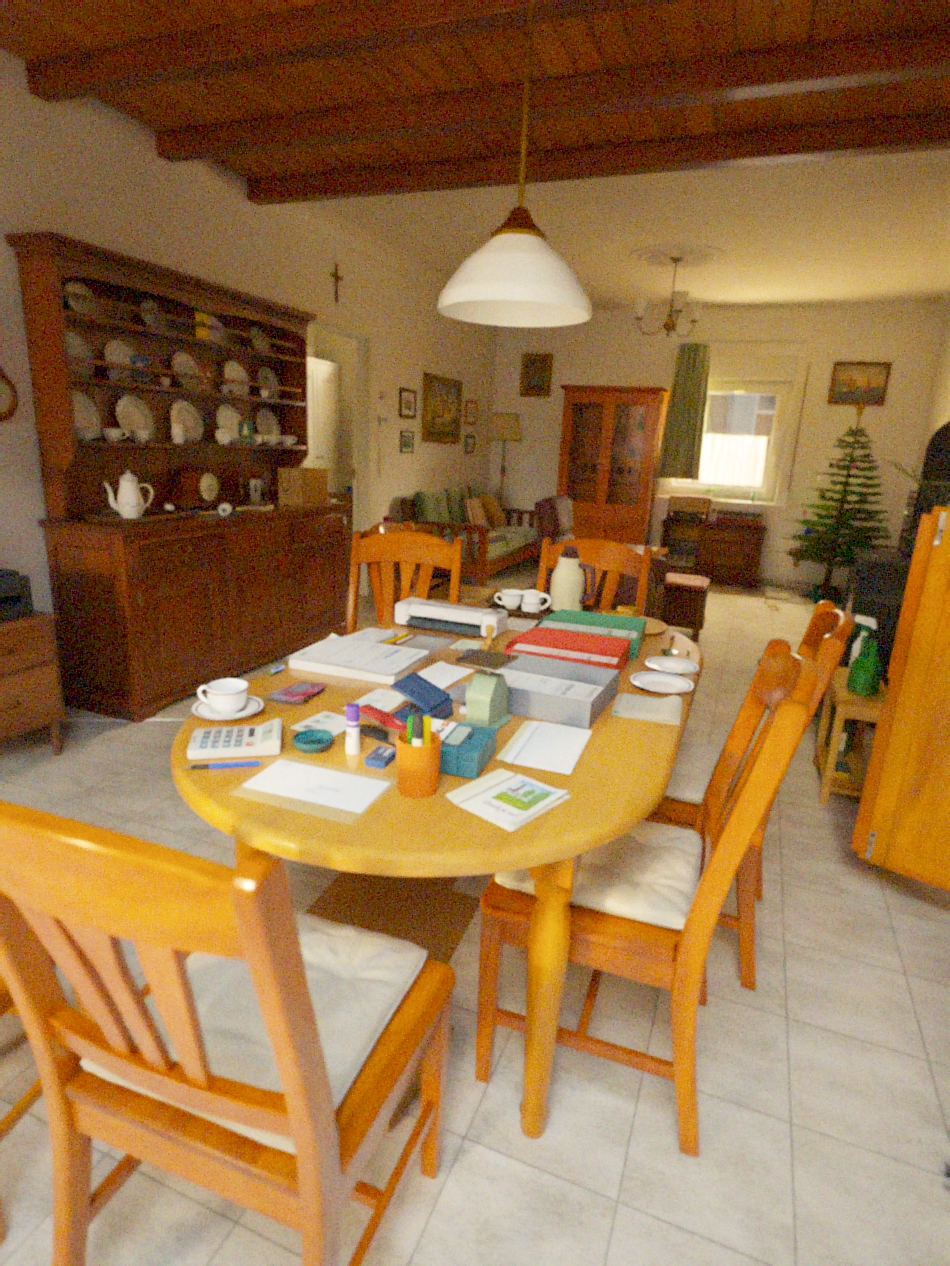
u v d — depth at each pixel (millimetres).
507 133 3328
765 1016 1748
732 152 3208
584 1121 1452
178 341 3673
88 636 3288
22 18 2573
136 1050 891
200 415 3999
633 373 7606
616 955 1340
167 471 3835
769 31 2424
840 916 2144
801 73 2505
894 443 6879
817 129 3074
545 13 2195
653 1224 1266
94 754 2945
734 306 7013
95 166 3233
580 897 1384
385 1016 1079
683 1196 1316
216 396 3823
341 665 1744
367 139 3197
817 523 6733
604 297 6930
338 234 4964
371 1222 1067
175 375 3738
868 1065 1621
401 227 4952
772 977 1879
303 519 4247
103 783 2713
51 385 3036
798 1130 1456
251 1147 904
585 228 4764
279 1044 728
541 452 8169
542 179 3574
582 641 2025
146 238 3540
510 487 8402
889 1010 1787
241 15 2486
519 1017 1462
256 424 4394
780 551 7478
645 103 2735
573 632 2028
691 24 2406
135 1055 888
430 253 5610
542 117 2895
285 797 1151
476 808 1140
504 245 1499
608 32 2477
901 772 2054
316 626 4558
